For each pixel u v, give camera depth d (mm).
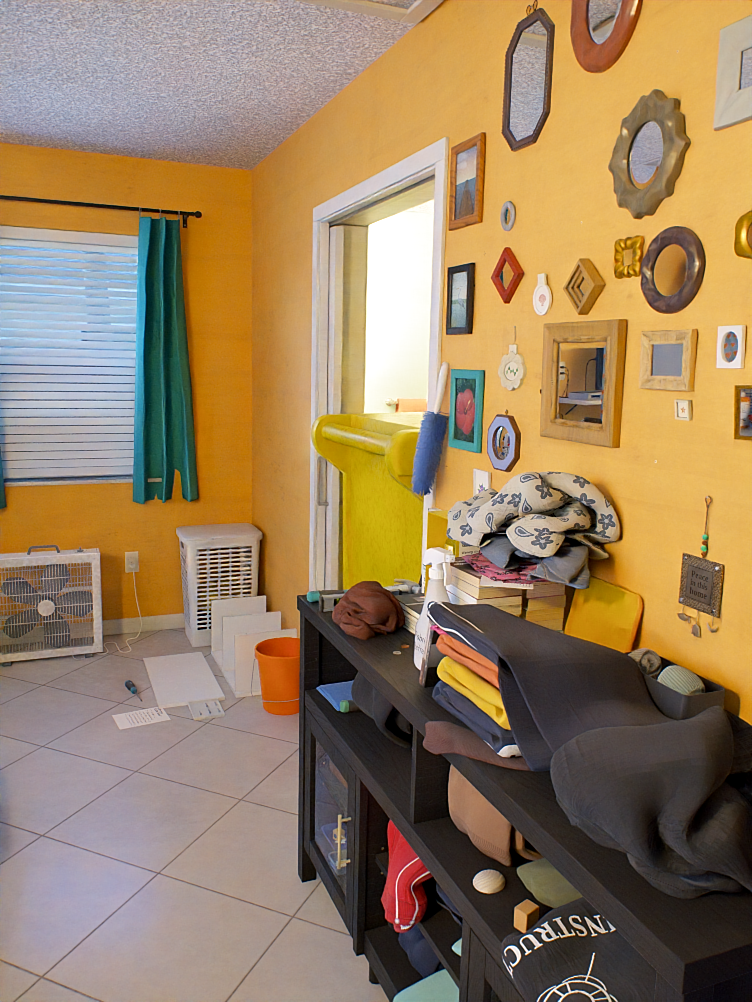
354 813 1926
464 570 1728
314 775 2262
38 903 2253
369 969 1993
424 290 5509
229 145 3824
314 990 1966
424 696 1596
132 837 2573
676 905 992
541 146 1838
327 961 2061
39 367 4139
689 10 1409
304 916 2226
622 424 1619
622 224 1594
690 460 1452
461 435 2234
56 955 2060
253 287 4381
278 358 3973
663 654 1537
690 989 905
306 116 3341
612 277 1629
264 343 4213
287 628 4027
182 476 4441
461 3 2150
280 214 3835
